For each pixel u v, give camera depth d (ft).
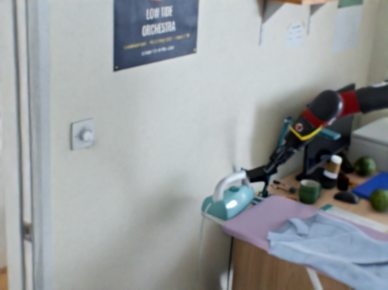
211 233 8.669
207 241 8.638
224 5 7.531
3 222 11.181
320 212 7.683
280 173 9.891
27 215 5.962
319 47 9.840
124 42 6.318
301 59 9.463
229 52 7.874
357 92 7.099
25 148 5.735
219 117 8.075
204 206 7.513
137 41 6.465
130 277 7.434
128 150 6.807
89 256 6.747
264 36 8.443
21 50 5.441
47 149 5.811
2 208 11.081
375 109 7.061
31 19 5.321
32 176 5.801
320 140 9.286
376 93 6.978
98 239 6.792
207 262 8.787
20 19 5.351
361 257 6.608
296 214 7.585
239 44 8.008
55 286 6.447
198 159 7.938
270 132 9.278
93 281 6.909
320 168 10.245
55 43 5.630
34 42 5.403
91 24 5.913
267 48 8.587
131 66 6.495
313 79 9.963
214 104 7.906
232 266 9.411
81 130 6.125
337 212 8.787
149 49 6.647
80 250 6.607
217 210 7.399
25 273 6.212
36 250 6.059
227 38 7.759
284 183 9.655
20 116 5.670
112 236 6.969
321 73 10.139
